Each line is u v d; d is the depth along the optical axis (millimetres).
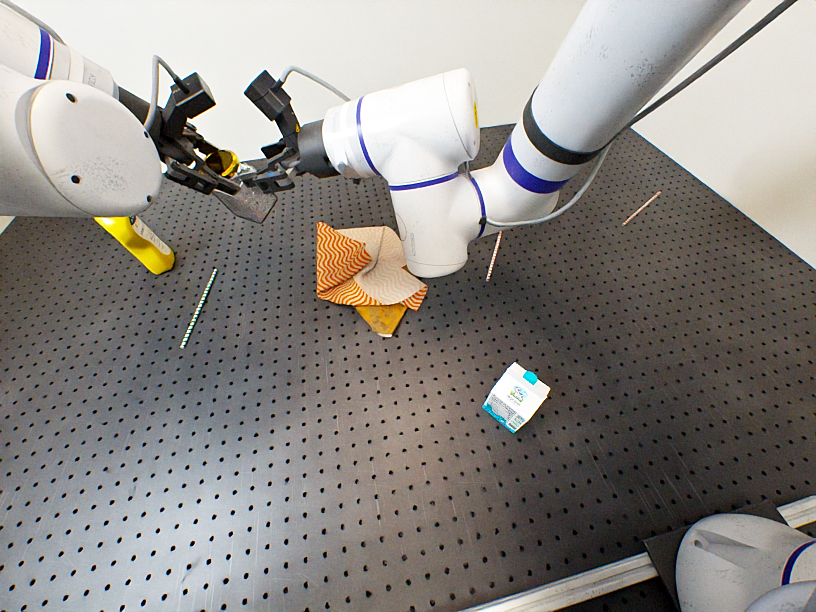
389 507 417
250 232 751
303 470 446
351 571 379
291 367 540
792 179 647
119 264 699
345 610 358
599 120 276
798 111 617
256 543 397
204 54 725
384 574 376
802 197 637
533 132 323
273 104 381
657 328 567
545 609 340
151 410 502
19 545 399
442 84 333
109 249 729
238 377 532
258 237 739
